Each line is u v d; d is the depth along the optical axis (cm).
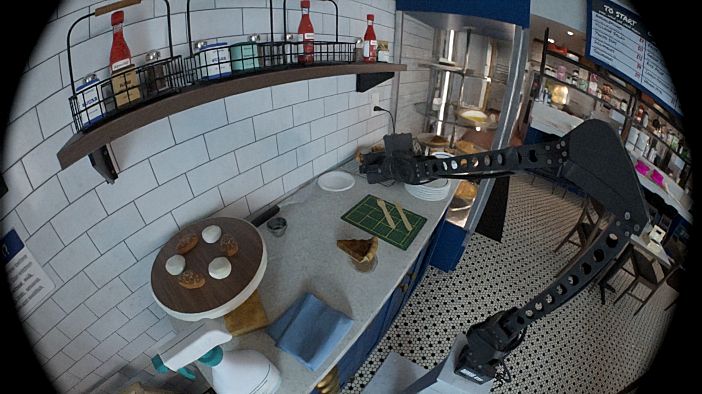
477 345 35.2
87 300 30.9
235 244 46.9
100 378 30.4
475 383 39.0
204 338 18.6
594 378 62.1
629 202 11.1
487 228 200.9
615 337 77.6
